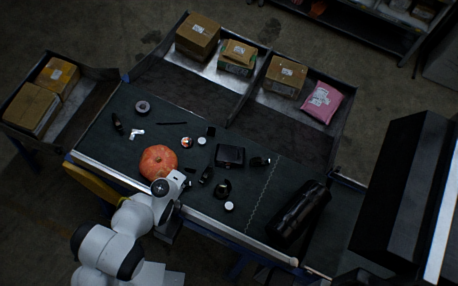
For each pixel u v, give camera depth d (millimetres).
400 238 1261
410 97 3342
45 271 2530
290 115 2435
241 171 2062
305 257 1915
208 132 2095
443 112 3312
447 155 1396
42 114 2128
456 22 3326
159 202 1548
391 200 1347
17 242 2584
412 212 1300
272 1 3625
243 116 2292
